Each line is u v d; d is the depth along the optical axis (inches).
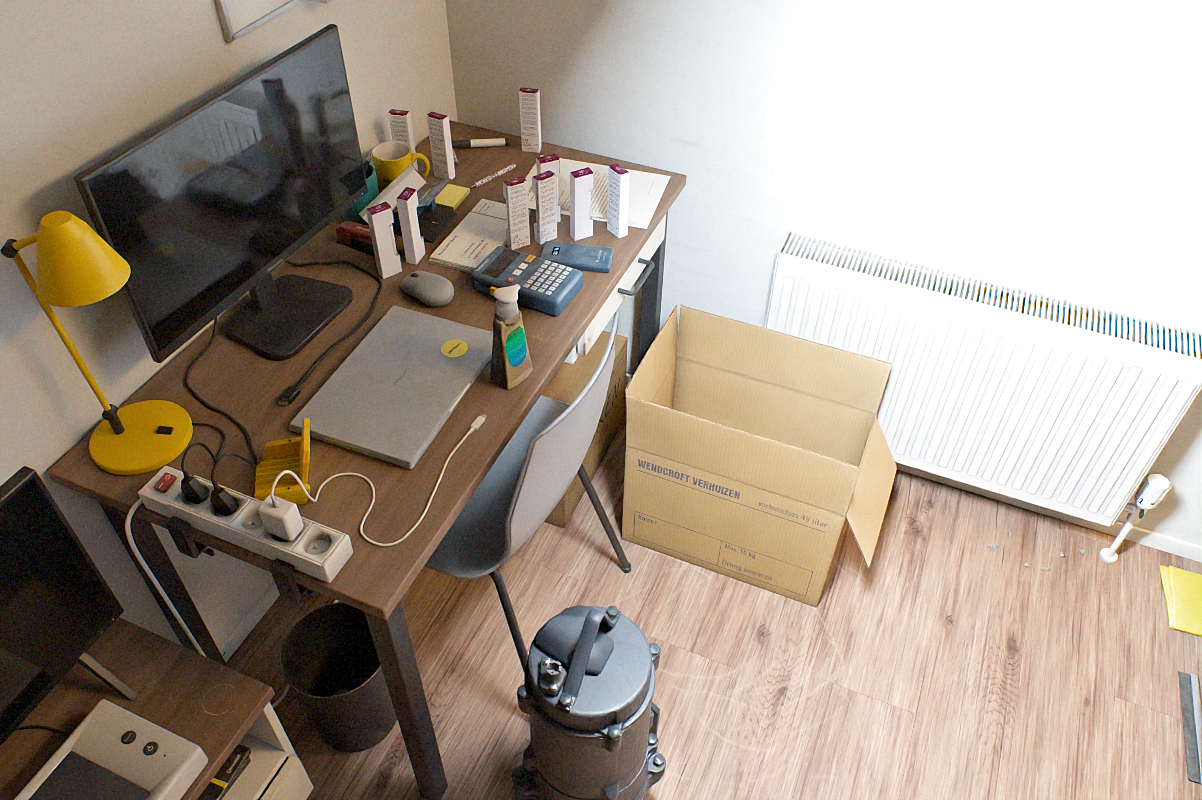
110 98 51.59
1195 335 70.50
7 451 51.98
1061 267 73.46
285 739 61.28
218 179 54.69
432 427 56.33
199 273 55.66
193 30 55.63
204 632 68.99
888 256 77.12
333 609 70.48
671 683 76.94
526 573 84.57
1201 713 74.98
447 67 83.66
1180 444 79.48
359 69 71.81
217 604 74.75
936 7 64.71
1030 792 70.73
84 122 50.49
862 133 72.90
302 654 70.68
